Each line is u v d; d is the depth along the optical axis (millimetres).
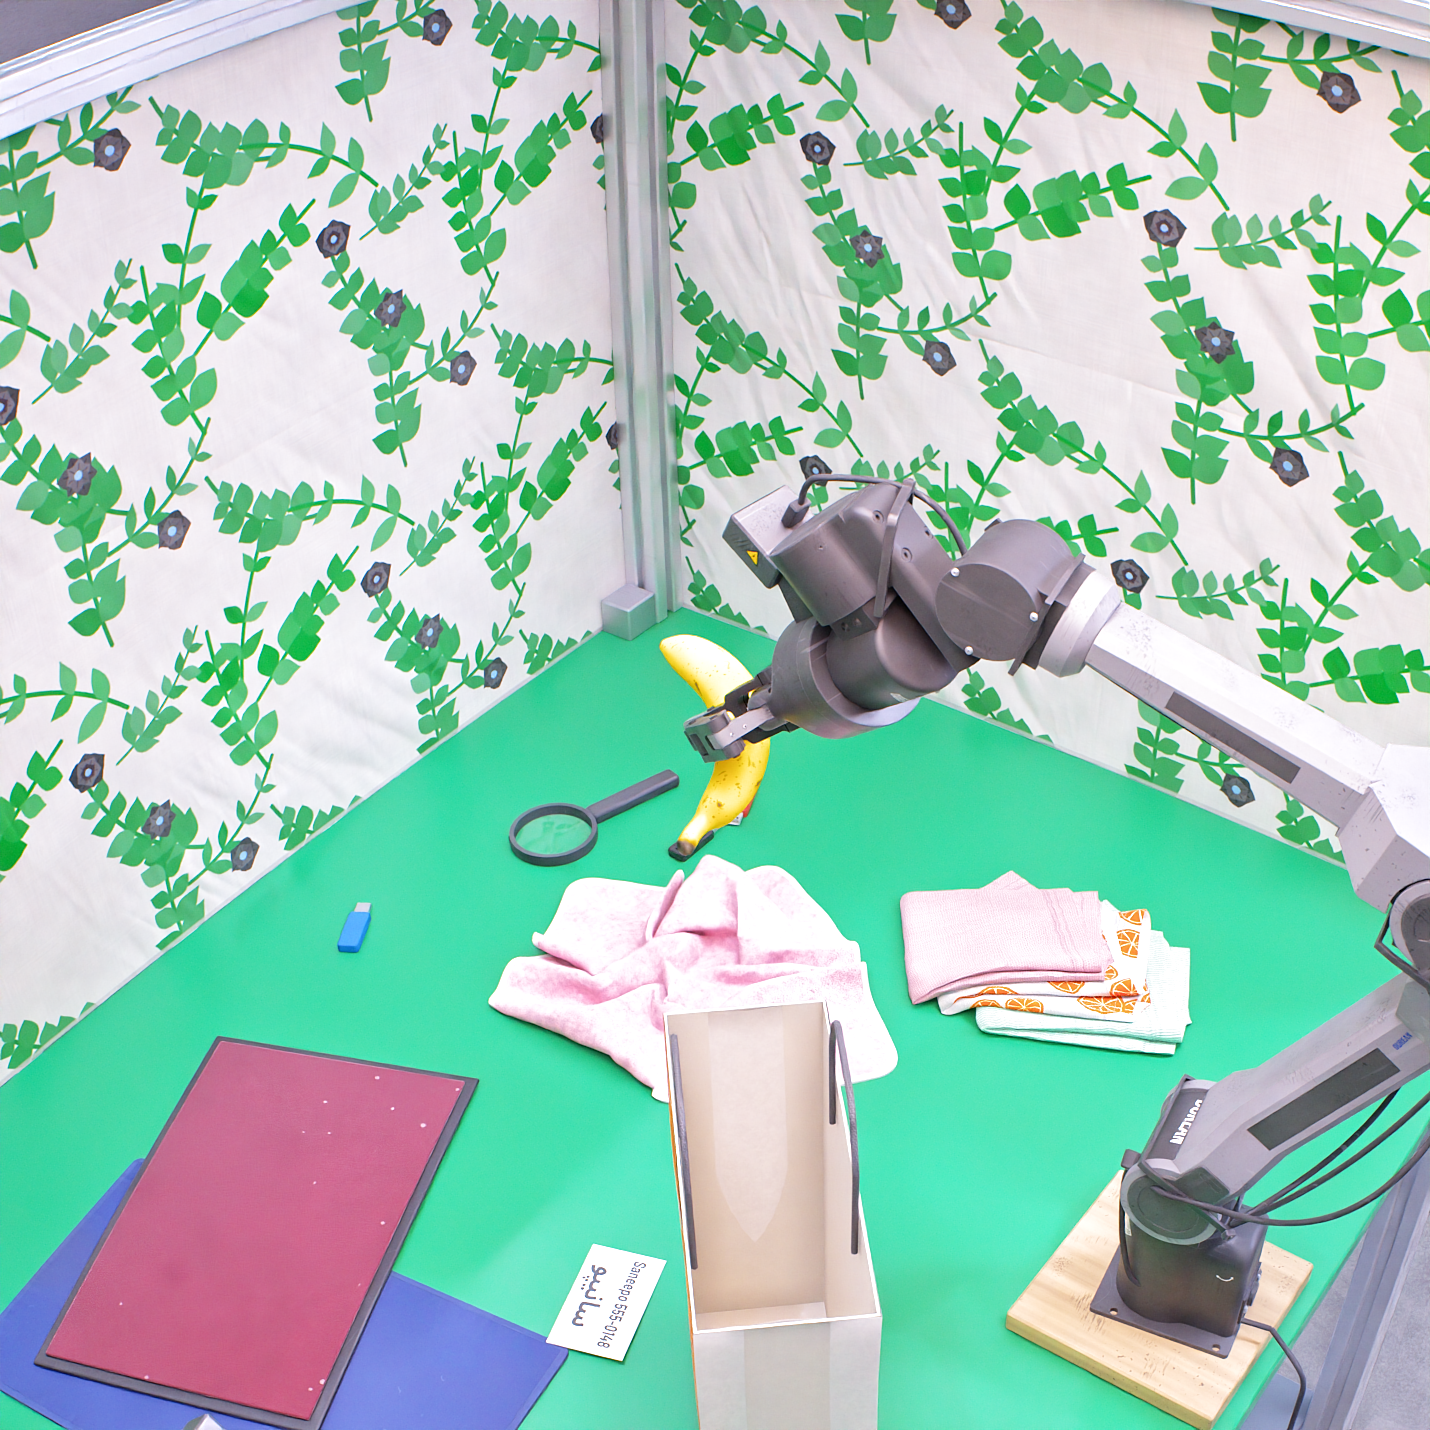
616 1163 1331
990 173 1328
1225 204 1240
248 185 1170
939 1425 1188
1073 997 1427
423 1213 1296
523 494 1604
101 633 1267
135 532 1249
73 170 1035
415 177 1302
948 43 1266
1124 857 1571
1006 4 1218
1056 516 1512
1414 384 1252
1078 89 1238
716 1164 1138
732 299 1547
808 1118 1120
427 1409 1181
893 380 1513
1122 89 1219
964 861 1563
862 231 1428
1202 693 903
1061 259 1348
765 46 1351
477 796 1615
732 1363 921
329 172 1227
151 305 1156
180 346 1198
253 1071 1370
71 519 1191
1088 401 1421
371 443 1414
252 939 1486
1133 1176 1124
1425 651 1392
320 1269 1245
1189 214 1262
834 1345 922
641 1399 1196
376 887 1531
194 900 1480
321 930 1494
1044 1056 1410
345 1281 1239
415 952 1477
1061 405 1438
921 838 1582
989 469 1519
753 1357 920
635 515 1733
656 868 1550
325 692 1507
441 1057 1398
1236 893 1544
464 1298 1247
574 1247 1279
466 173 1345
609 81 1407
